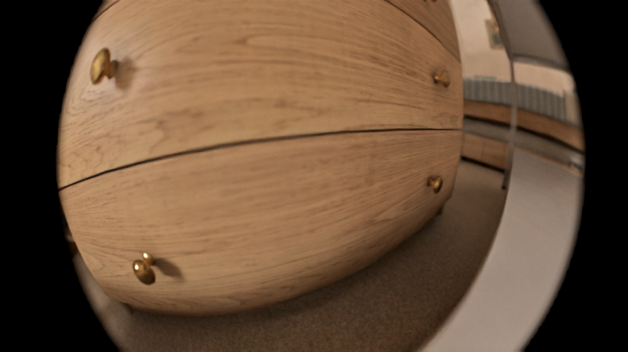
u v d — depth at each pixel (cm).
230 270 15.9
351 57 17.0
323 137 17.7
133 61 6.3
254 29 11.8
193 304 13.9
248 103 13.5
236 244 15.7
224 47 11.1
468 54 131.7
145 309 10.9
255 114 14.1
